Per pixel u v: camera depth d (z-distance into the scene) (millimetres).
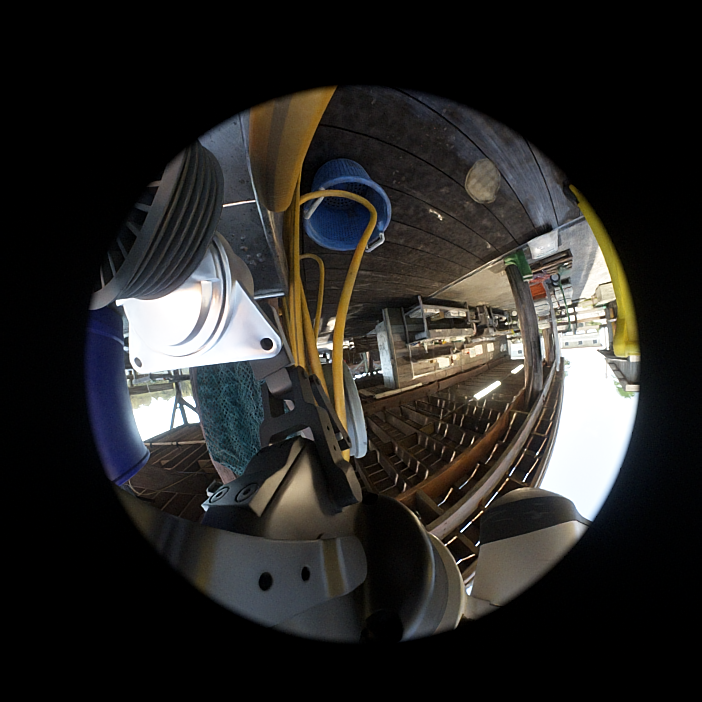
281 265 168
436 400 2943
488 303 3144
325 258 1214
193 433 2599
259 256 142
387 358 3746
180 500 738
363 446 316
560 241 579
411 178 489
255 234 109
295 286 232
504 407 1808
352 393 317
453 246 1129
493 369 4254
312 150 295
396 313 3070
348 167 350
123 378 81
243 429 254
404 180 506
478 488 567
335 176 342
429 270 1630
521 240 812
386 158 374
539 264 1105
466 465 898
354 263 302
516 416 1125
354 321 3771
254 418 246
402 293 2348
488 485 606
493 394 2293
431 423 2016
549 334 2243
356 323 4013
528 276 1000
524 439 873
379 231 637
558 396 1299
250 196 66
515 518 51
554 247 627
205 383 204
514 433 1147
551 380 1748
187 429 2839
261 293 233
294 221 225
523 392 1441
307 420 55
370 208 336
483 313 3325
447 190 536
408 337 3046
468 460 904
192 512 676
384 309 3081
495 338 4781
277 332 58
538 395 1198
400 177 488
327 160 363
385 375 4008
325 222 664
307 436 86
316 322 594
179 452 1734
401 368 3068
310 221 546
